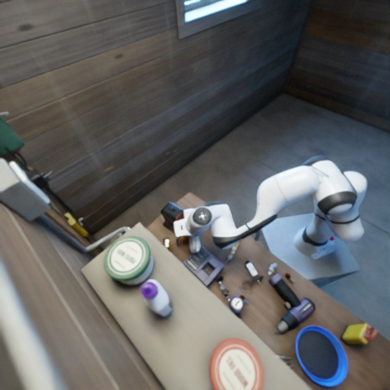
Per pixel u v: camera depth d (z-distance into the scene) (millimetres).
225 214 780
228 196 2322
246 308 889
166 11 1376
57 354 208
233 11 1782
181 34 1539
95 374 240
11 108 1071
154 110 1764
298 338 814
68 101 1245
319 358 782
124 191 2048
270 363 426
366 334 720
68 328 266
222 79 2201
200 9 1679
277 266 991
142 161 2000
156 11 1330
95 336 319
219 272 939
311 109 3296
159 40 1452
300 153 2709
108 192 1899
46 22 991
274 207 677
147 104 1678
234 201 2280
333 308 883
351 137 2879
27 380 136
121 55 1322
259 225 703
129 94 1513
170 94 1796
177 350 441
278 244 1205
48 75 1107
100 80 1313
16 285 239
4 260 258
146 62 1476
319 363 774
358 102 2960
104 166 1704
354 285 1752
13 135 699
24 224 440
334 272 1107
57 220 724
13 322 156
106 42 1220
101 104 1401
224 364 378
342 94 3033
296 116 3193
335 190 629
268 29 2309
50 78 1121
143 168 2067
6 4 873
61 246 584
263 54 2515
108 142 1609
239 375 369
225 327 464
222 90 2308
